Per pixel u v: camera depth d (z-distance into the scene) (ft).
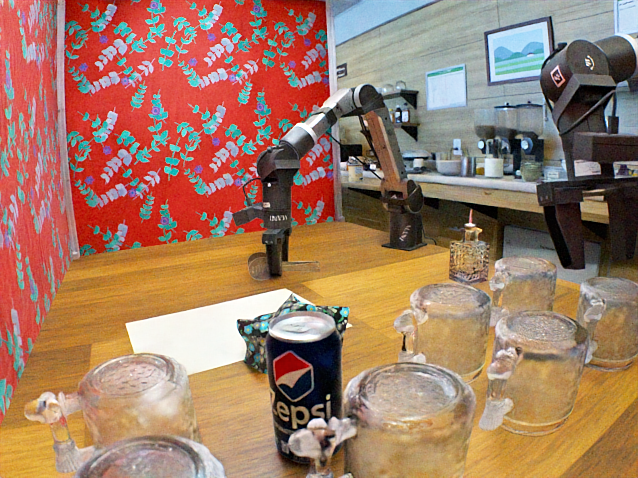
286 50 4.117
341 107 2.686
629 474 0.765
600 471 0.791
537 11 6.736
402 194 3.178
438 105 9.949
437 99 9.942
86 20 3.119
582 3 5.817
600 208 4.149
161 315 2.064
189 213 3.950
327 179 4.616
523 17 7.081
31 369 1.417
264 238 2.418
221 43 3.785
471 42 8.542
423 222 8.205
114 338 1.771
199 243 3.845
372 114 2.910
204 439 1.089
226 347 1.695
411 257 3.012
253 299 2.277
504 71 7.843
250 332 1.494
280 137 4.265
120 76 3.394
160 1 3.411
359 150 12.951
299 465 0.982
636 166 5.590
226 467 0.971
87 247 3.520
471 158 6.993
